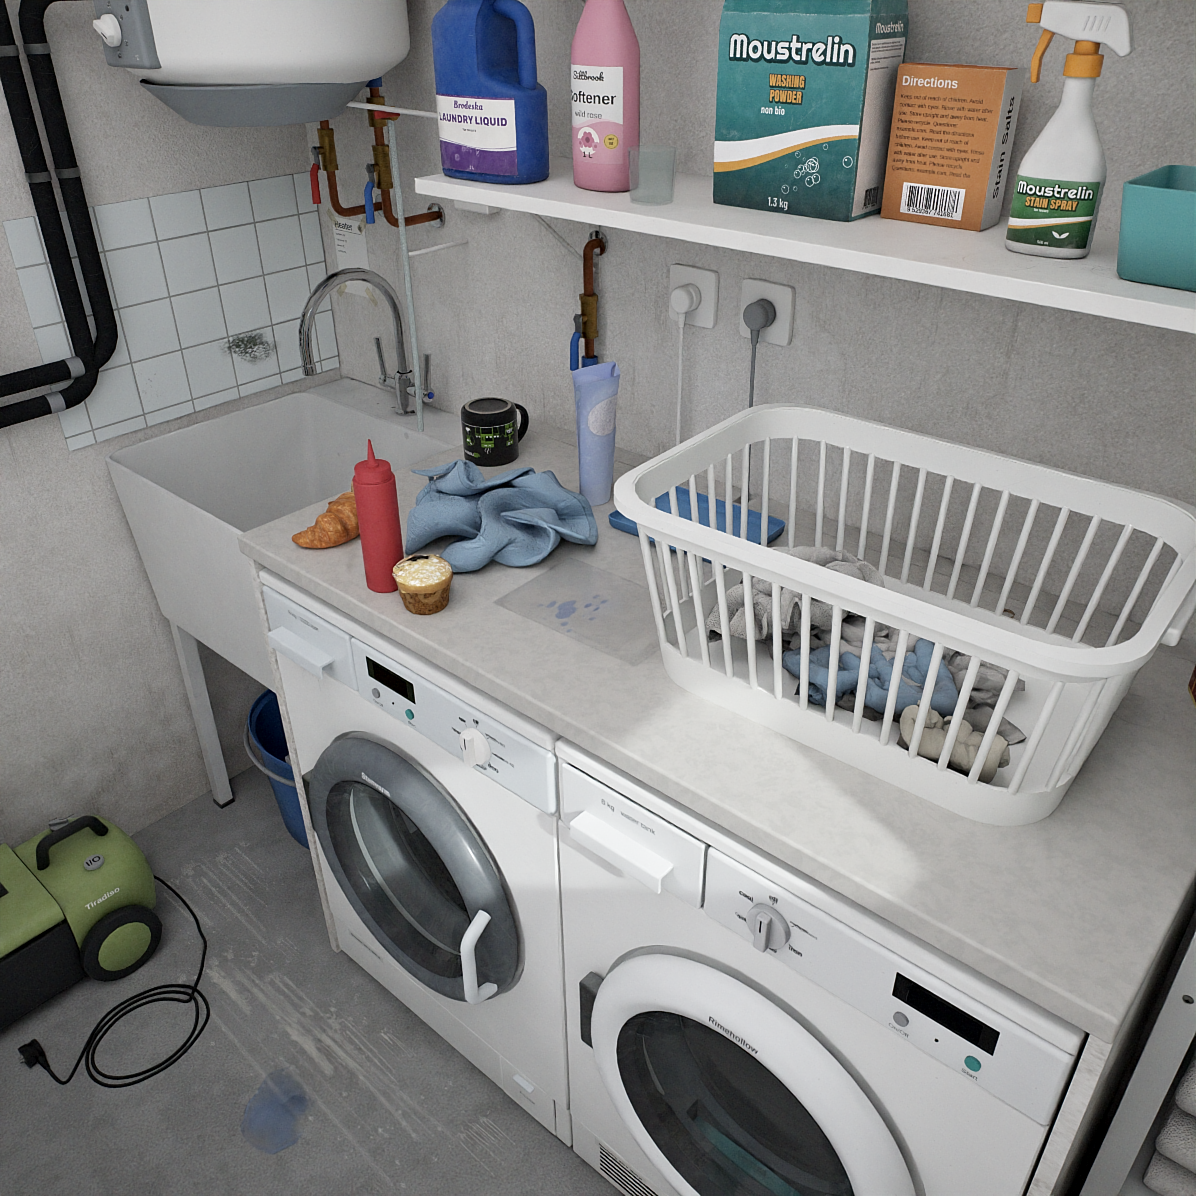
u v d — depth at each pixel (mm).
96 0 1409
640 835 1134
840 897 976
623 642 1251
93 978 1860
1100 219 1129
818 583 933
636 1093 1323
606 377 1538
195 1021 1828
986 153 1082
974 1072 933
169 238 1850
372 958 1859
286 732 1692
